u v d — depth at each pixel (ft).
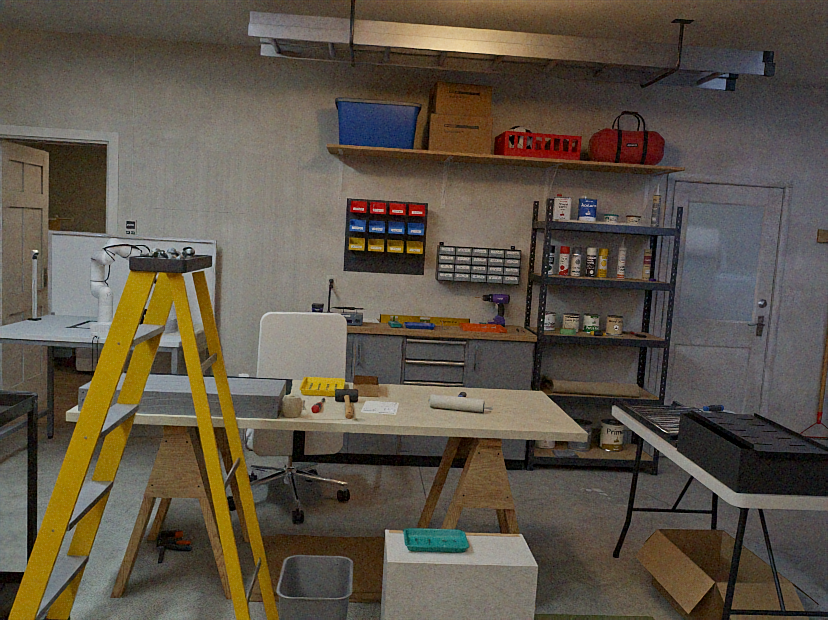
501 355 15.144
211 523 9.462
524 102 16.136
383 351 14.982
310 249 16.204
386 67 15.870
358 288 16.366
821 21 11.769
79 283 15.733
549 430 9.438
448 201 16.275
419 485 14.367
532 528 12.558
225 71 15.673
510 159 14.993
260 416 9.199
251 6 12.770
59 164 24.318
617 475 15.713
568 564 11.239
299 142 15.933
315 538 11.459
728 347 17.098
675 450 9.243
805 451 7.718
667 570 9.890
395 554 7.859
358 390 10.706
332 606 7.381
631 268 16.701
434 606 7.752
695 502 14.322
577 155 15.169
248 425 9.120
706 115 16.417
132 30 14.900
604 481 15.266
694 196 16.613
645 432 10.182
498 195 16.328
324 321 12.071
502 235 16.434
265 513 12.529
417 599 7.732
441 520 12.675
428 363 15.068
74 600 9.355
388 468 15.287
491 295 16.140
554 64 12.819
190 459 9.303
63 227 24.551
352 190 16.118
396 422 9.390
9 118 15.508
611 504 13.940
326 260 16.253
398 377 15.062
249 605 9.484
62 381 21.413
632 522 13.096
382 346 14.969
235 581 7.386
